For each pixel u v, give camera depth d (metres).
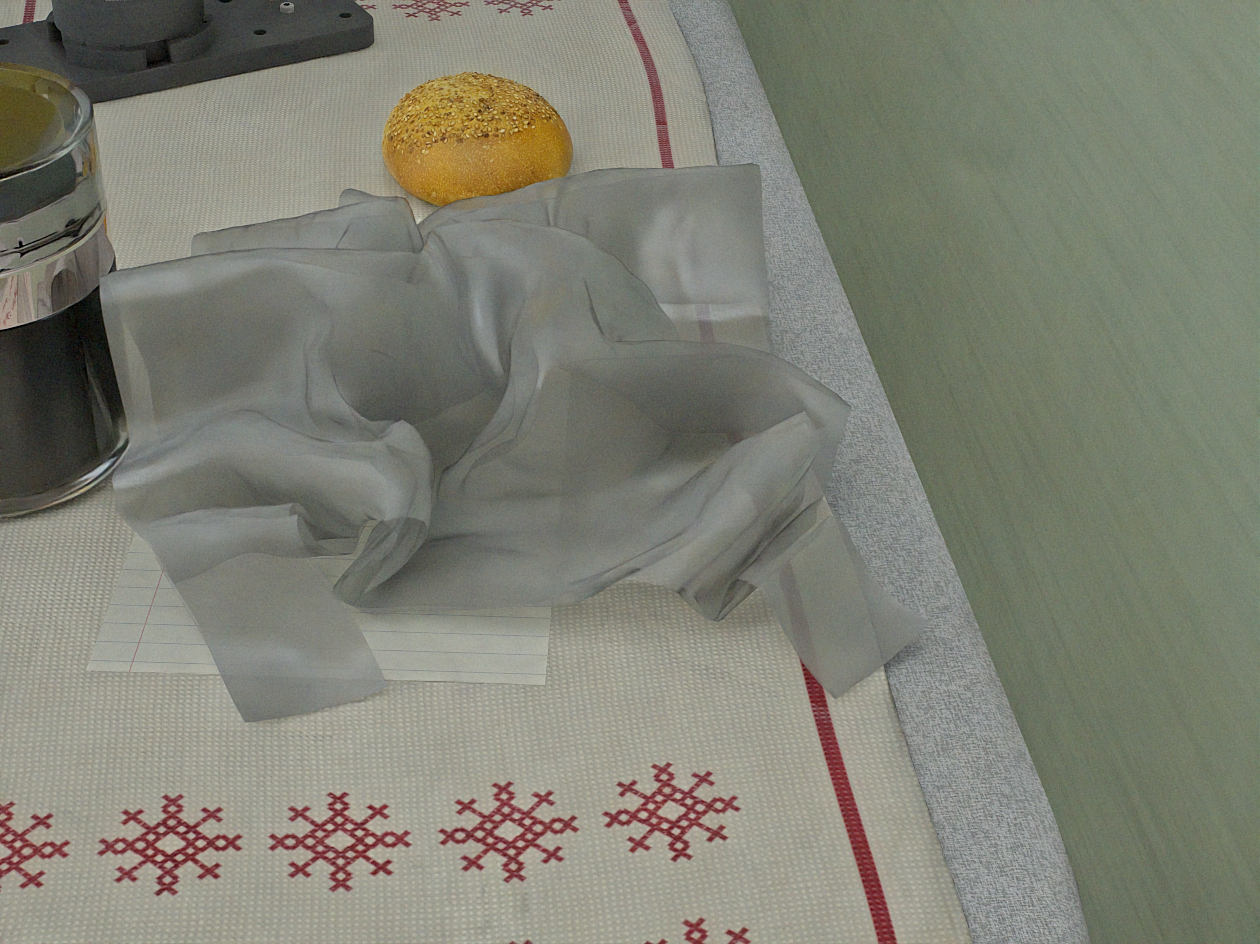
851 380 0.721
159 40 0.888
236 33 0.920
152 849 0.533
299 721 0.573
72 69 0.886
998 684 0.597
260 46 0.909
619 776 0.558
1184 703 0.660
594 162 0.849
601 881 0.527
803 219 0.817
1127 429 0.699
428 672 0.590
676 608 0.616
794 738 0.571
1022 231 0.803
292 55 0.918
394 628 0.606
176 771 0.556
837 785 0.556
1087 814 0.760
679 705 0.581
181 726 0.570
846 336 0.745
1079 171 0.735
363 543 0.638
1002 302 0.834
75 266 0.613
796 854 0.535
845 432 0.695
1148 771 0.695
